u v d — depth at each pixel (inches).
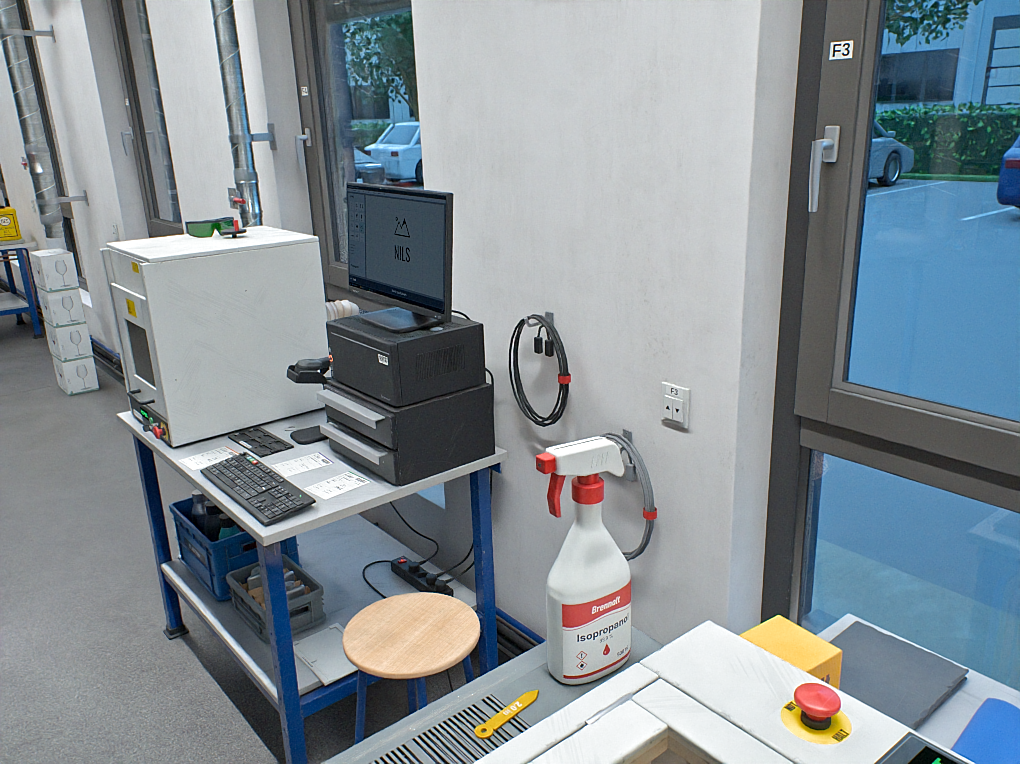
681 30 69.48
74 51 202.76
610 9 74.71
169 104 163.12
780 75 67.06
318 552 121.05
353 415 90.78
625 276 80.37
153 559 145.03
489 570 104.42
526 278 91.87
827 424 73.19
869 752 29.23
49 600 134.17
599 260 82.59
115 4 189.26
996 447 62.11
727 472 76.06
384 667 75.52
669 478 81.85
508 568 107.58
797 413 74.43
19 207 295.56
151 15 159.59
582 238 83.75
